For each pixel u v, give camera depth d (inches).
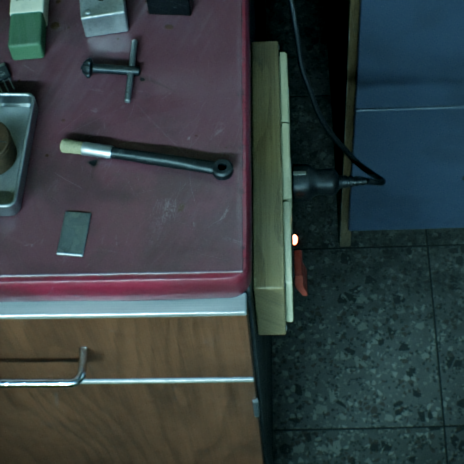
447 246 69.71
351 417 64.17
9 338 37.82
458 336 66.36
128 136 37.82
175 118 38.07
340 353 66.40
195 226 35.72
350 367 65.86
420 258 69.41
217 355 38.70
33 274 35.22
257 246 39.16
